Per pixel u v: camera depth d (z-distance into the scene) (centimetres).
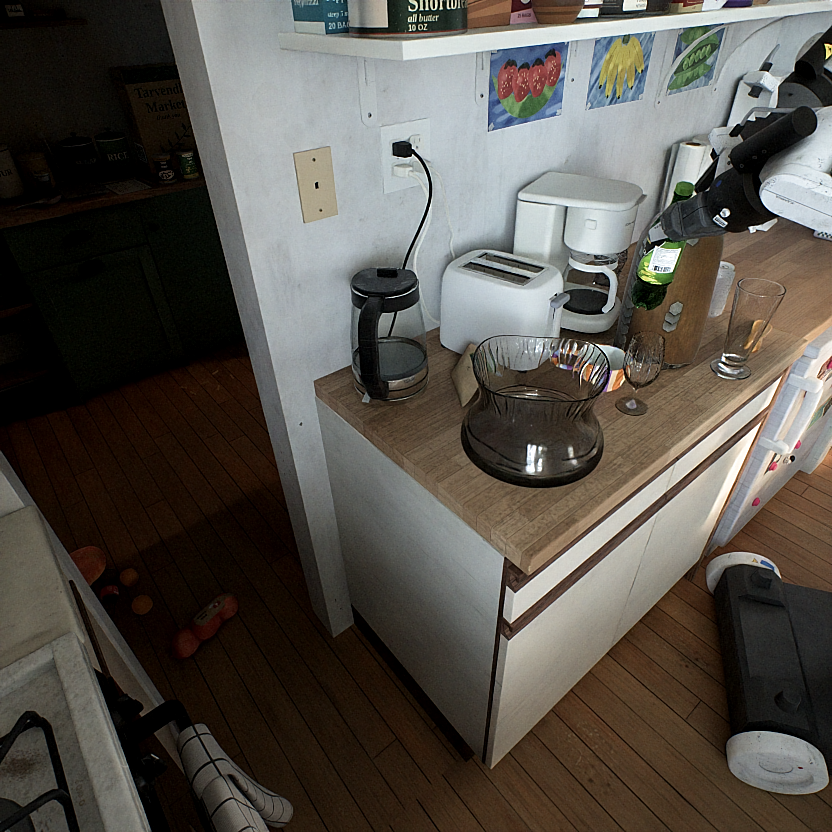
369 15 66.3
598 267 121.1
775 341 123.3
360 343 91.8
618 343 117.8
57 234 228.8
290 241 98.3
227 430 250.3
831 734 127.7
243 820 66.7
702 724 146.1
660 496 112.8
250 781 80.2
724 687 153.6
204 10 74.5
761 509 204.3
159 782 72.7
